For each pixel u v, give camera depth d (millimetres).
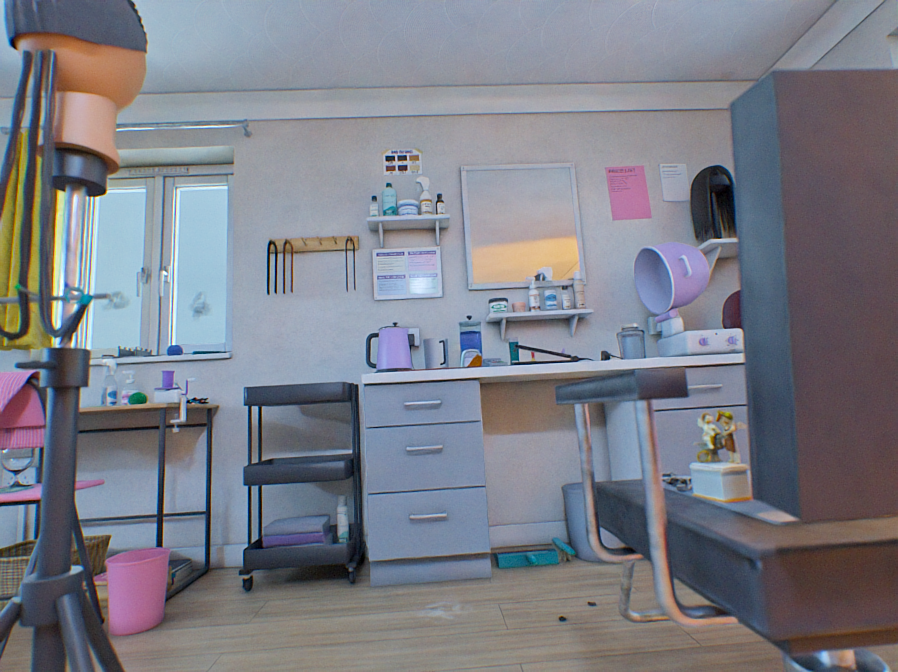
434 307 2361
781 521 540
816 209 414
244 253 2359
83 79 637
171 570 1887
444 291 2376
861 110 417
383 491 1794
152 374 2250
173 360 2248
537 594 1624
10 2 590
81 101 642
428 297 2357
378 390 1849
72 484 600
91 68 637
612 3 1987
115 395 2157
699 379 1915
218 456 2208
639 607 1473
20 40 609
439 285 2367
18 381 1322
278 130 2465
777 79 414
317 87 2393
